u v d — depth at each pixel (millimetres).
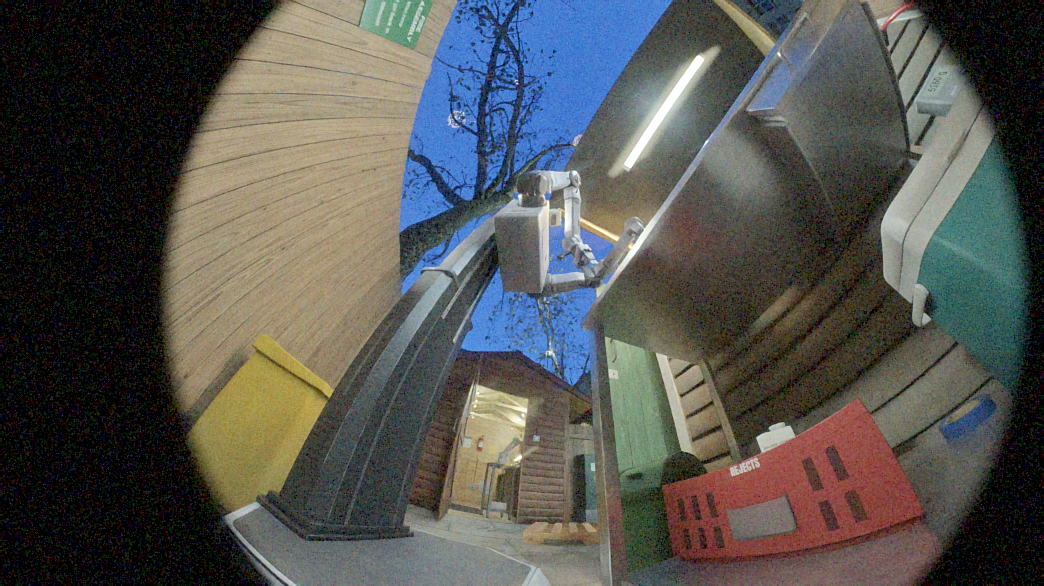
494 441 5168
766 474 203
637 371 1303
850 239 460
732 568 139
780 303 689
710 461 686
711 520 226
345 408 177
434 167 5516
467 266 581
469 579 112
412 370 327
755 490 202
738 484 230
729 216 474
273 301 378
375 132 651
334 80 270
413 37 435
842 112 200
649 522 387
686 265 564
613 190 1710
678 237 511
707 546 199
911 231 114
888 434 210
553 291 1059
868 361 332
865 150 236
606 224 1912
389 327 314
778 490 174
